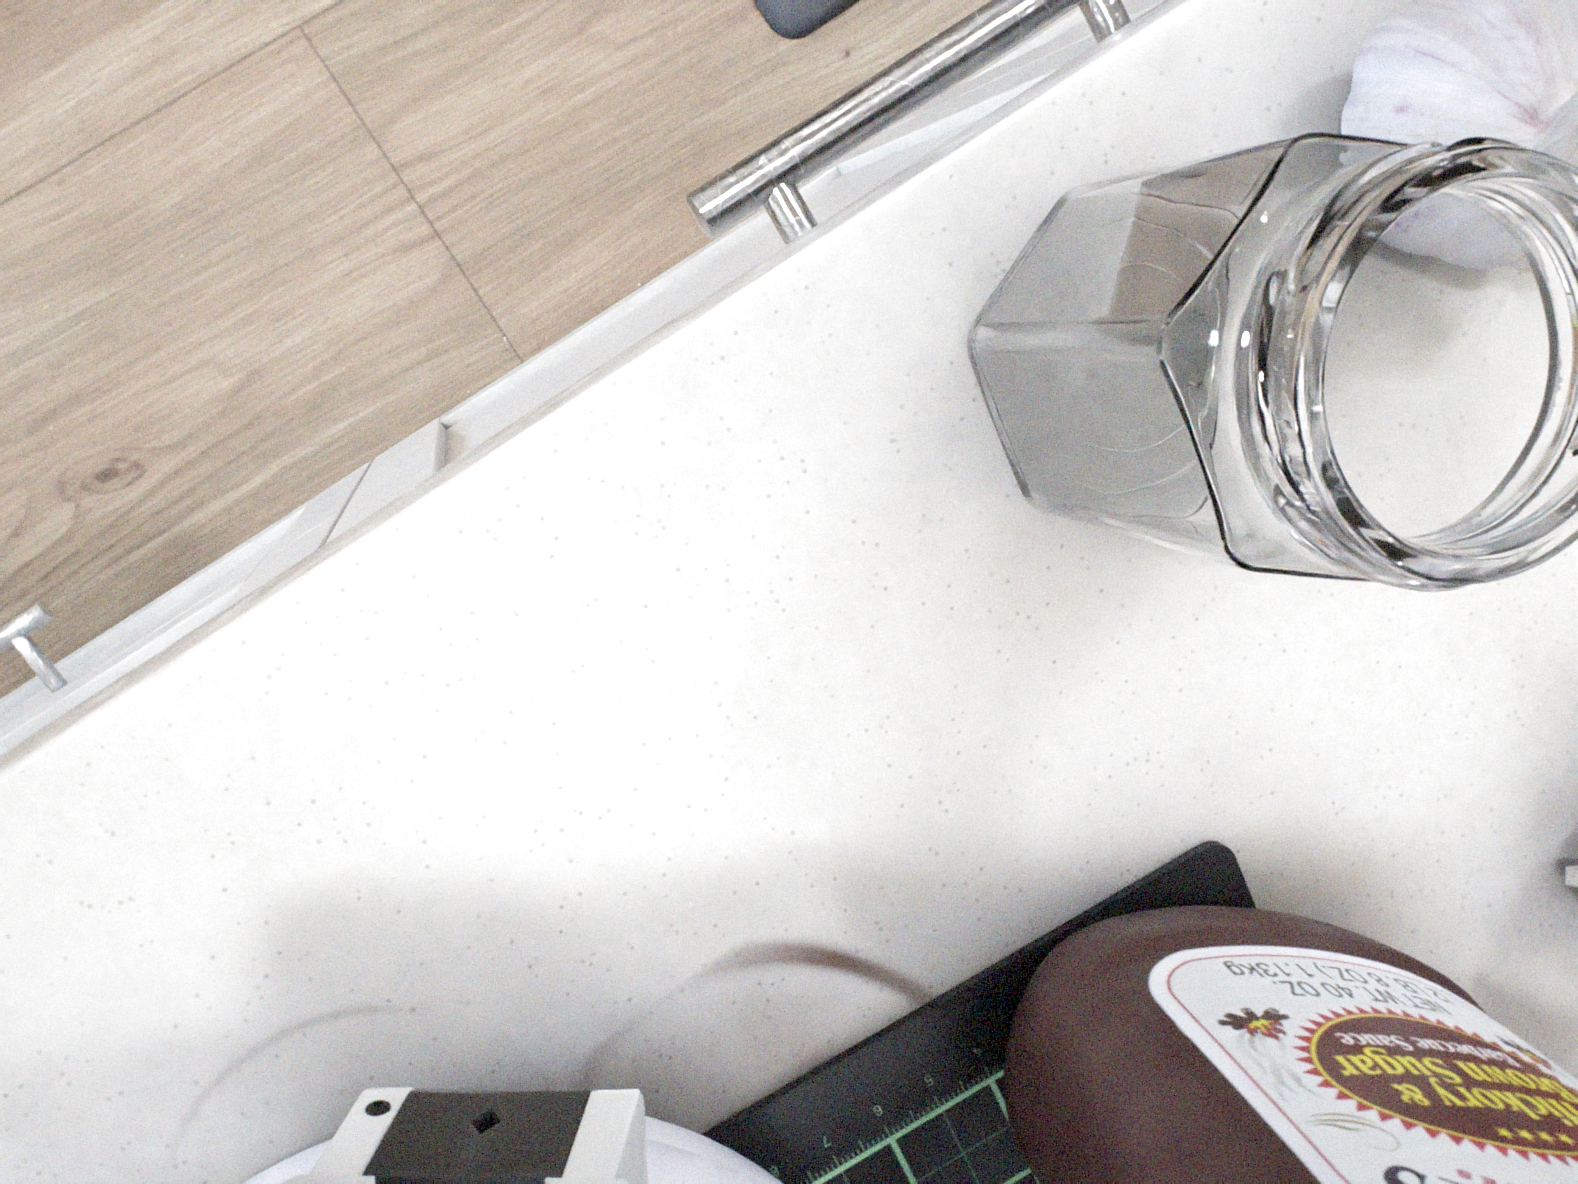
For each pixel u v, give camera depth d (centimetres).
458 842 27.3
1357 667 31.7
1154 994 26.4
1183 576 30.3
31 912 25.6
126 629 96.1
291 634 25.9
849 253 27.3
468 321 113.3
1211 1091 23.5
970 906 30.3
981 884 30.3
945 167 27.5
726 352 27.0
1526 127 25.5
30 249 104.7
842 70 117.3
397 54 108.7
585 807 27.8
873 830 29.5
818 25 115.7
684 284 92.6
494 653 26.9
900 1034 30.0
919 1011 30.2
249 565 76.1
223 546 111.5
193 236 107.3
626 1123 13.7
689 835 28.5
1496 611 32.4
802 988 29.7
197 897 26.3
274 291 109.3
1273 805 31.8
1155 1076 24.4
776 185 33.2
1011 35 34.0
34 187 104.1
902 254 27.5
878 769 29.3
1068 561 29.5
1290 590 31.0
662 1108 29.3
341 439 112.4
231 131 106.7
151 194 106.1
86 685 67.2
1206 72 28.5
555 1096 14.2
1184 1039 24.9
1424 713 32.4
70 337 106.4
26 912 25.6
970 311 28.1
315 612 25.9
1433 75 26.1
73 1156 26.5
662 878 28.5
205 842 26.1
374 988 27.4
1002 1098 30.9
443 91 109.9
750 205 33.2
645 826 28.2
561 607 27.1
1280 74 28.9
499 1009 28.1
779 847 29.0
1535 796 33.6
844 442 27.9
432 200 111.1
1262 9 28.5
